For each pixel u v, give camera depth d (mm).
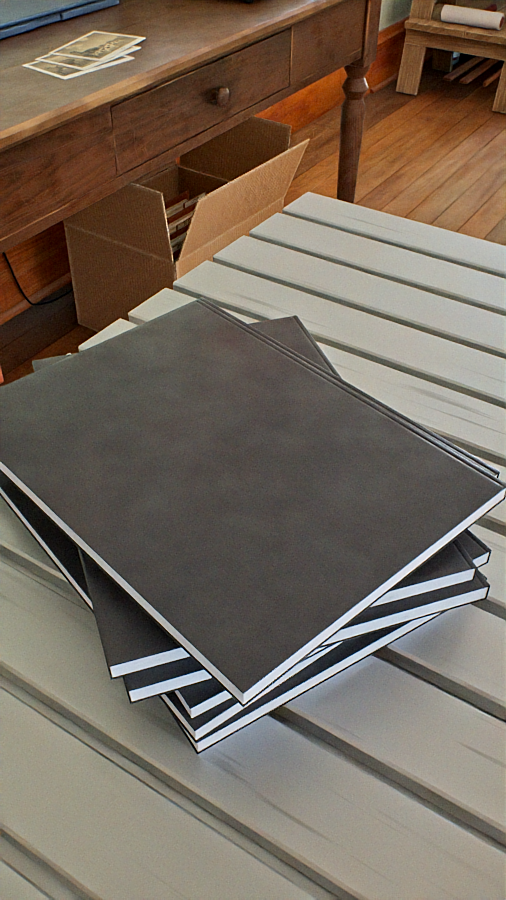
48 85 1095
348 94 1818
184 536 371
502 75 3136
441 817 343
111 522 377
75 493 391
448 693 400
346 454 415
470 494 394
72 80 1112
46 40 1251
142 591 348
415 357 593
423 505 388
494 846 345
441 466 409
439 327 623
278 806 345
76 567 417
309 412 440
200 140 1369
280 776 355
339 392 453
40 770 355
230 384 458
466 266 704
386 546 368
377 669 396
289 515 382
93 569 380
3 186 1046
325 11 1562
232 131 1990
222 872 325
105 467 405
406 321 633
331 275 681
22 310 2074
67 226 1867
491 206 2570
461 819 352
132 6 1409
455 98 3323
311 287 666
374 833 337
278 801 346
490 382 571
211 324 504
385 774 366
